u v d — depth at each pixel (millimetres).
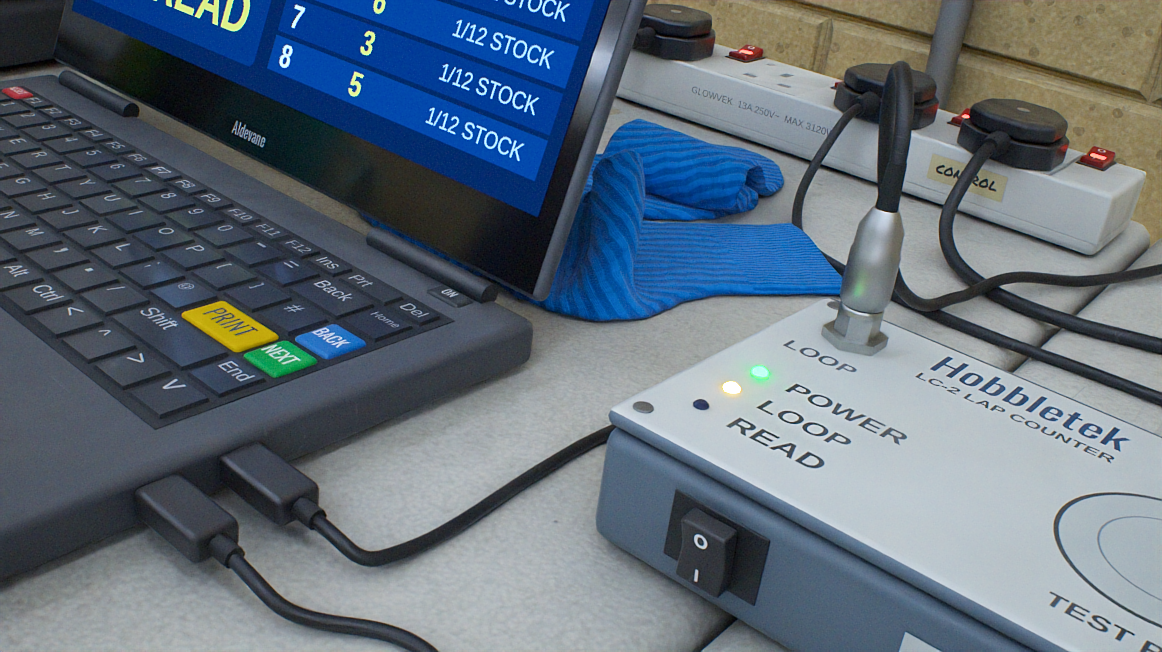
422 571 312
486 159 415
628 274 453
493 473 356
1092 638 247
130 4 545
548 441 375
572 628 299
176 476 309
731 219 567
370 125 449
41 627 276
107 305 377
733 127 677
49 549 290
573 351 430
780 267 509
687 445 298
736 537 290
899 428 317
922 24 812
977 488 295
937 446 311
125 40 547
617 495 316
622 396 405
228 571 302
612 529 321
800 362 345
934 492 291
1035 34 767
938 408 330
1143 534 285
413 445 364
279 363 357
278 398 343
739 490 290
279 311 387
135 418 325
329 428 349
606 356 430
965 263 531
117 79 550
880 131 386
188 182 476
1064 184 571
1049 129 573
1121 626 252
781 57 886
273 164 482
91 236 421
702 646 313
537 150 402
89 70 564
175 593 293
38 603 283
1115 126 752
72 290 385
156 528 299
